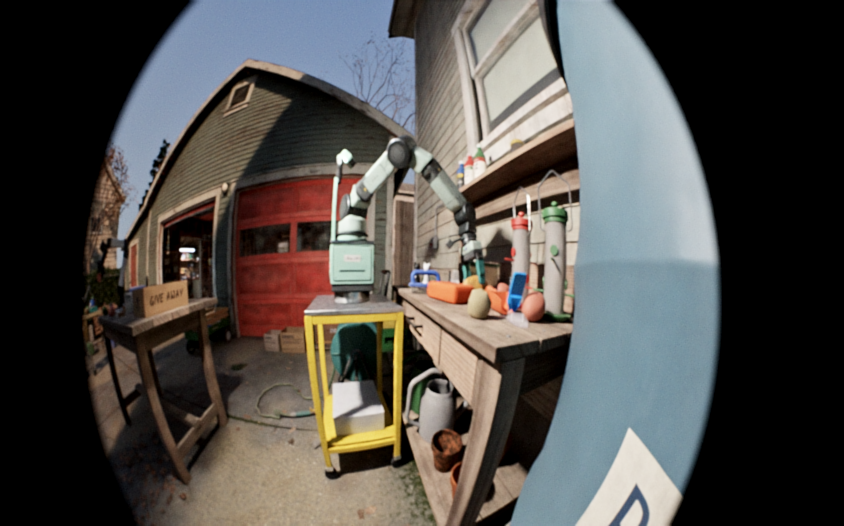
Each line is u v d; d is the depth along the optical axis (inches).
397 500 29.17
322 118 89.67
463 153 48.92
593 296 3.67
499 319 15.91
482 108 38.28
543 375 14.94
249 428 37.51
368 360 56.18
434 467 27.27
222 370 58.43
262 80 69.70
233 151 76.06
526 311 14.45
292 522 20.18
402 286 43.87
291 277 104.42
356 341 54.66
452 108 50.95
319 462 35.38
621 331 2.18
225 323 84.73
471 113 39.44
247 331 100.58
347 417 34.04
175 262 98.85
